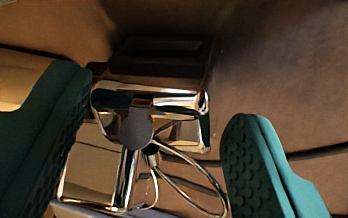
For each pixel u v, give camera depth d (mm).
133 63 83
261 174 64
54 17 118
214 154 154
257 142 70
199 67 78
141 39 96
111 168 110
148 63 82
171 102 73
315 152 130
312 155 130
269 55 105
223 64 113
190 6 100
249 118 79
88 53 127
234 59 110
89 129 116
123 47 92
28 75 116
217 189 65
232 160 80
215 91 86
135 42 96
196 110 71
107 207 106
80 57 130
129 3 105
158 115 75
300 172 146
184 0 99
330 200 156
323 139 127
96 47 124
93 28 117
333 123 119
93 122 117
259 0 92
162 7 103
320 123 121
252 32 101
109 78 82
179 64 79
